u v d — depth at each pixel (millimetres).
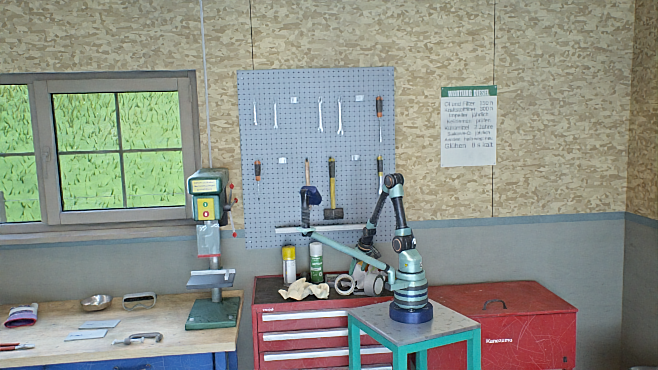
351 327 2436
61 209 2970
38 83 2849
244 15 2871
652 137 2943
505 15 2989
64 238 2858
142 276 2999
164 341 2395
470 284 3113
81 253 2955
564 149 3114
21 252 2927
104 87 2879
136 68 2858
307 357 2618
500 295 2923
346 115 2959
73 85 2864
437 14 2957
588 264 3216
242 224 3010
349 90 2944
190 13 2847
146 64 2860
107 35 2826
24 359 2295
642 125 3017
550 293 2934
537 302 2807
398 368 2110
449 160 3061
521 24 3003
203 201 2503
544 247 3179
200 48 2873
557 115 3086
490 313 2677
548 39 3026
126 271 2988
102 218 2963
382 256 3102
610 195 3173
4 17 2774
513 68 3030
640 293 3096
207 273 2676
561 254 3193
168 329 2526
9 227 2950
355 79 2939
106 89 2881
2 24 2778
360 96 2950
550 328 2711
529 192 3129
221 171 2698
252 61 2904
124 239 2958
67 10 2795
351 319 2429
